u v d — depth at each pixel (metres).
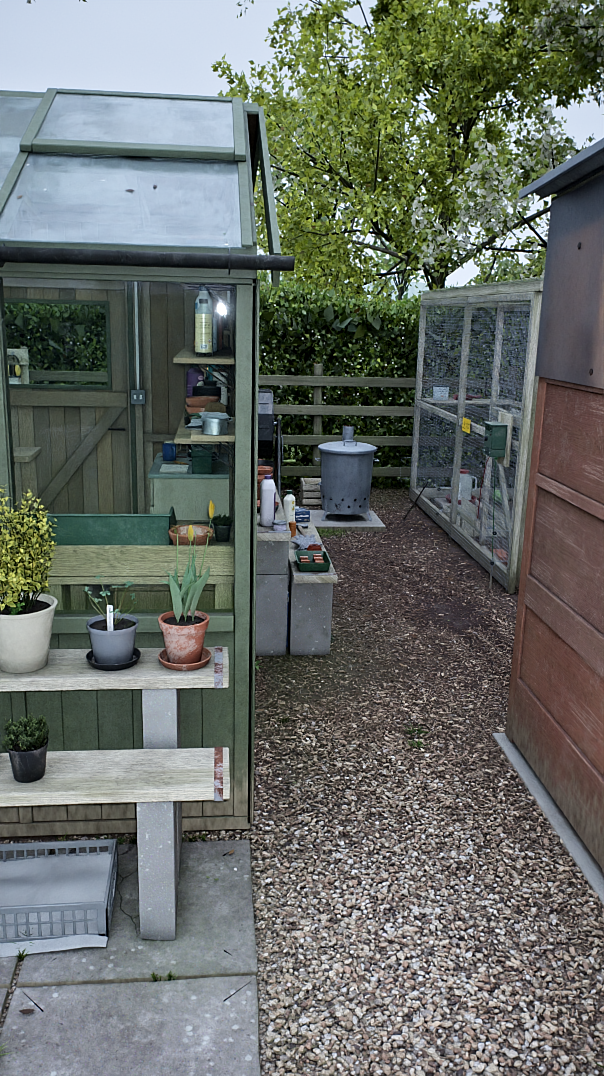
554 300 3.043
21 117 3.281
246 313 2.474
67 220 4.914
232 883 2.630
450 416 6.871
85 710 2.750
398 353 8.467
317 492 7.917
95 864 2.615
